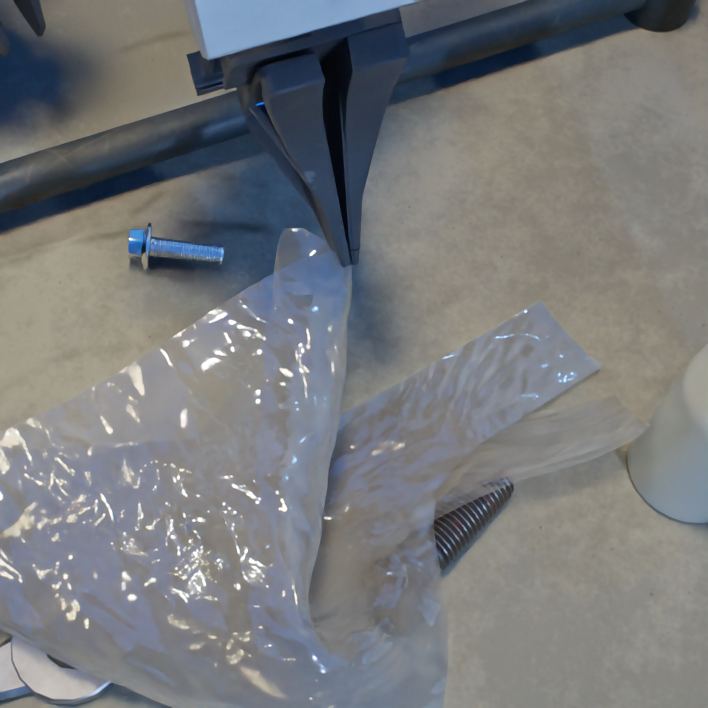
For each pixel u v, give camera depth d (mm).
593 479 499
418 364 523
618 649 462
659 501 483
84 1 628
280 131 364
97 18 623
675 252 562
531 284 549
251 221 559
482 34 587
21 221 553
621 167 588
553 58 624
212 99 554
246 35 289
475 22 588
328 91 385
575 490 496
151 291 536
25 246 546
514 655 458
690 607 472
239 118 554
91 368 514
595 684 454
